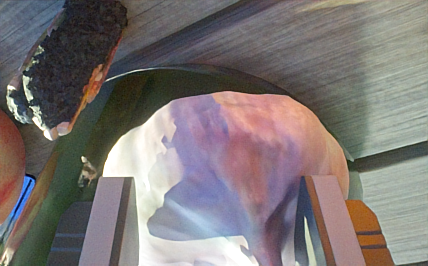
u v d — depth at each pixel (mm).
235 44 272
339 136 303
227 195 122
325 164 134
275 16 253
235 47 274
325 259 98
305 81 279
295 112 135
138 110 329
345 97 280
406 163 305
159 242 130
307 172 128
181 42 289
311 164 129
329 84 276
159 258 132
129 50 292
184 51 285
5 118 342
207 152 123
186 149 124
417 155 301
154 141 128
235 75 288
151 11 268
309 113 139
